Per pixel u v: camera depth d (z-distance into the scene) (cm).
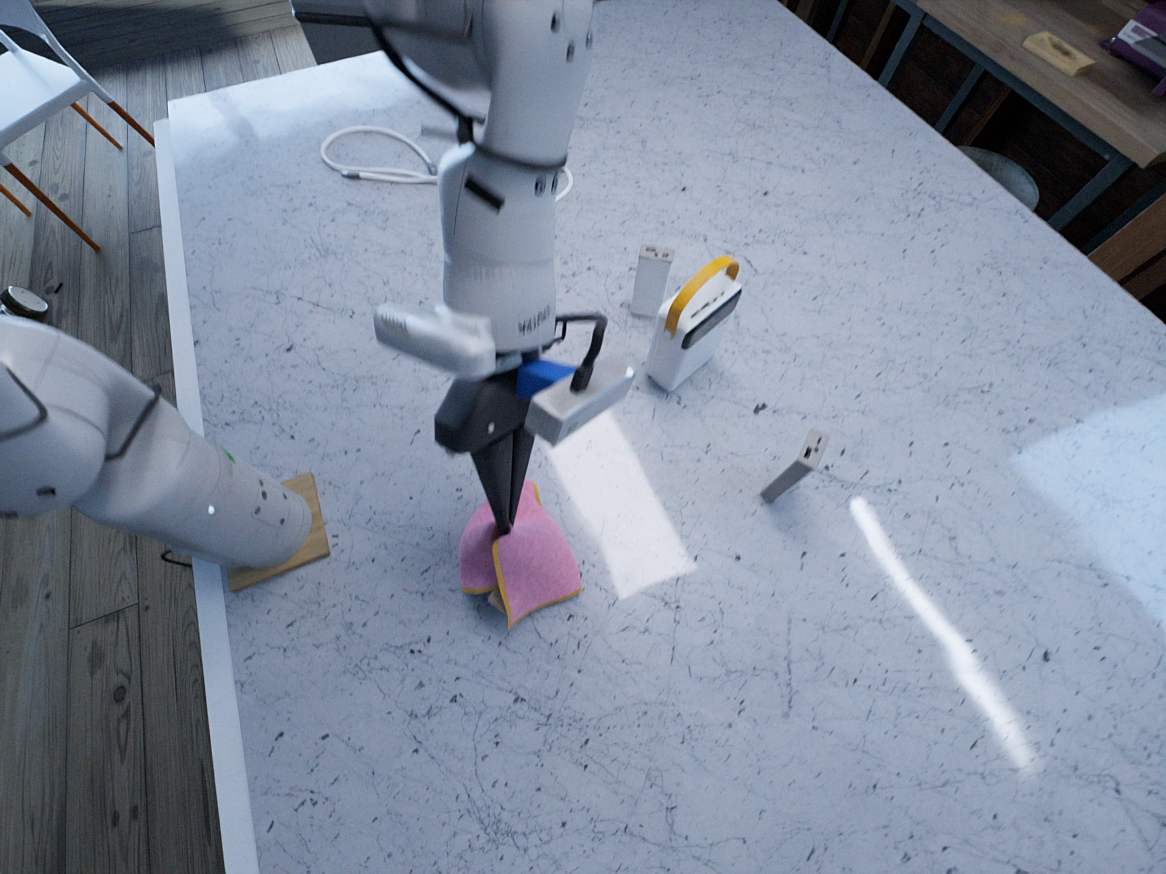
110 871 110.7
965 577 53.6
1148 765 45.9
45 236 198.8
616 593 52.9
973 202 79.8
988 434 61.3
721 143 86.0
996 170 163.6
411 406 62.8
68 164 218.5
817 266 73.5
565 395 29.2
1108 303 70.6
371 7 21.7
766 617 51.8
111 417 34.5
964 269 73.4
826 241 75.7
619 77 94.8
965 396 63.7
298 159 84.0
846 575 53.7
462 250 27.8
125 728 123.2
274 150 85.1
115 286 187.1
